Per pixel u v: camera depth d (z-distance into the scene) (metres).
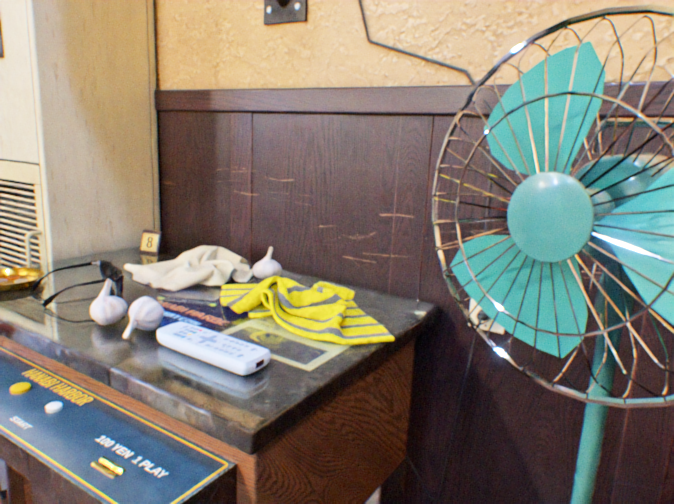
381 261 1.107
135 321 0.808
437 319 1.029
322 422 0.762
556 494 0.978
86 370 0.744
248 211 1.293
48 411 0.751
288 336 0.849
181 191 1.423
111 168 1.328
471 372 1.033
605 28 0.824
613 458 0.912
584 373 0.916
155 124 1.419
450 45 0.962
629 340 0.868
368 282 1.134
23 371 0.872
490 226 0.966
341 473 0.840
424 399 1.102
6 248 1.607
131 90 1.342
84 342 0.793
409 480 1.156
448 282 0.573
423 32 0.986
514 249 0.493
